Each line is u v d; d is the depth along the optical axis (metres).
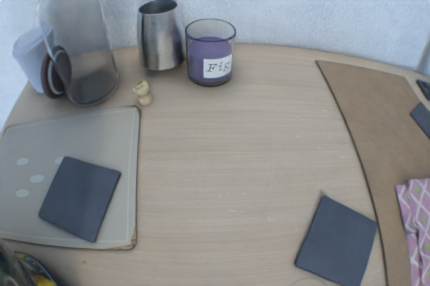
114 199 0.287
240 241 0.266
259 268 0.248
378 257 0.242
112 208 0.280
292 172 0.318
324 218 0.273
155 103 0.385
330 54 0.491
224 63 0.372
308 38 0.498
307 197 0.297
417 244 0.235
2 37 0.404
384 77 0.455
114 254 0.251
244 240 0.267
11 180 0.291
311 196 0.298
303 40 0.504
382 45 0.482
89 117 0.363
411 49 0.470
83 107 0.382
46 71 0.326
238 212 0.287
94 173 0.300
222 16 0.462
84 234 0.253
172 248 0.260
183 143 0.342
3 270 0.098
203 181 0.310
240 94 0.399
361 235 0.257
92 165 0.307
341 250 0.248
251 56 0.463
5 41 0.418
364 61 0.493
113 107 0.380
